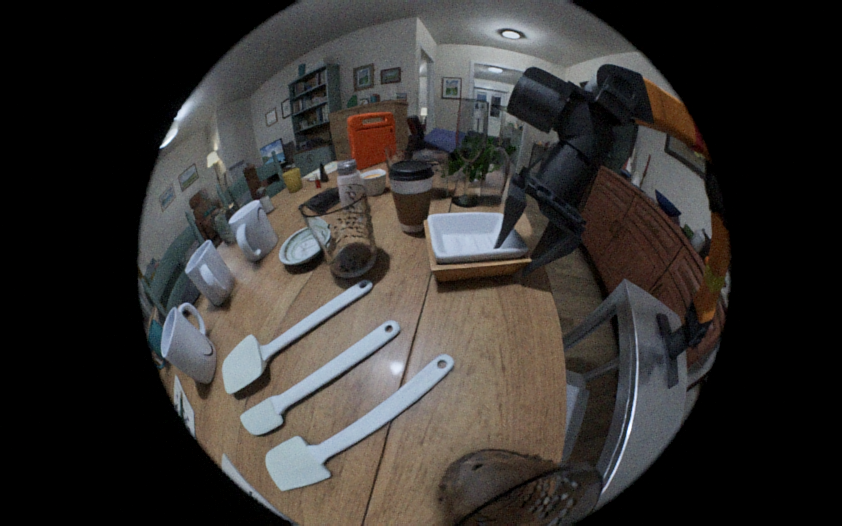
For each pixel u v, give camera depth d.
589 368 0.695
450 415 0.118
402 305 0.198
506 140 2.223
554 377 0.134
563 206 0.150
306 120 1.640
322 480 0.051
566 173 0.135
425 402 0.127
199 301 0.147
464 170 0.445
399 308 0.195
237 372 0.095
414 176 0.215
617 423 0.097
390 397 0.123
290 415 0.094
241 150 1.642
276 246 0.270
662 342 0.138
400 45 0.983
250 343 0.123
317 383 0.120
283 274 0.221
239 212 0.206
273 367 0.125
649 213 0.486
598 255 1.015
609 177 0.826
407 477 0.073
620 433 0.073
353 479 0.062
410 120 0.462
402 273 0.231
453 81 2.013
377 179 0.367
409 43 0.961
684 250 0.230
